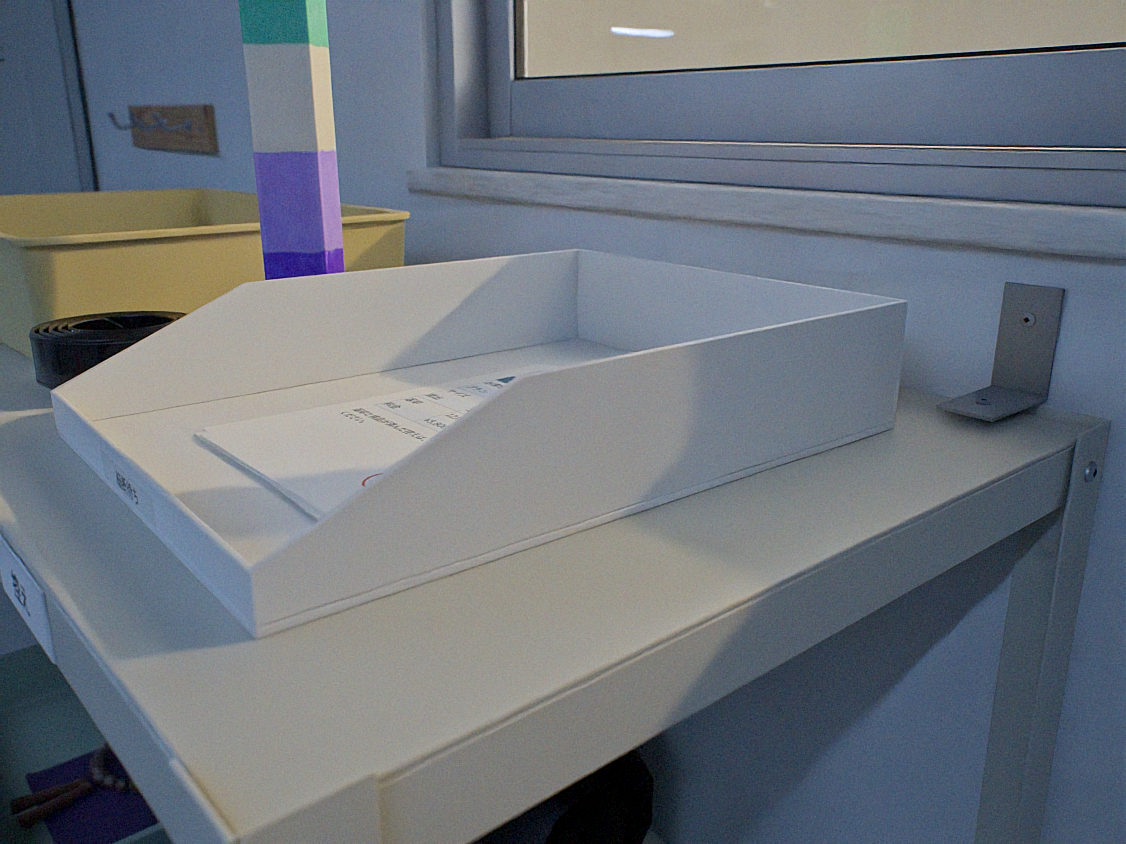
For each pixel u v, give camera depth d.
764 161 0.658
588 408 0.358
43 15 1.631
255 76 0.562
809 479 0.426
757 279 0.546
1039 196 0.526
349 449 0.444
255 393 0.544
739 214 0.646
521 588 0.326
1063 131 0.547
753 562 0.346
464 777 0.253
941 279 0.560
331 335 0.564
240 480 0.412
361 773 0.226
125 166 1.621
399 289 0.585
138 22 1.447
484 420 0.329
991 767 0.583
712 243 0.685
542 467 0.350
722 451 0.413
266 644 0.292
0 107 1.620
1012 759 0.571
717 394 0.403
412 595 0.321
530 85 0.884
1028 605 0.545
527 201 0.816
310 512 0.374
